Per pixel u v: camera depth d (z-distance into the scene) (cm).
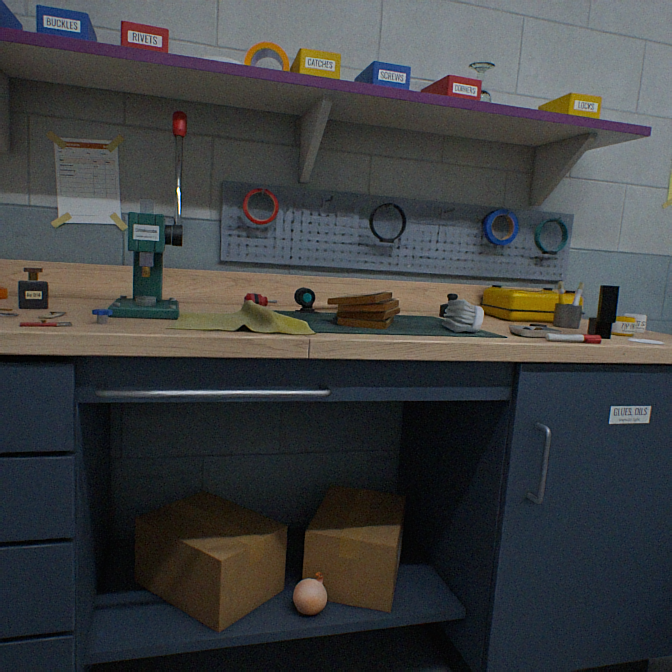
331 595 138.3
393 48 163.4
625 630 140.1
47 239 147.4
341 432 177.7
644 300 200.4
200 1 148.3
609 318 132.4
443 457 152.8
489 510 130.4
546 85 177.7
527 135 164.9
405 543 169.7
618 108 185.7
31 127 142.6
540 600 131.6
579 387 125.3
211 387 105.9
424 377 117.2
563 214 184.6
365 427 179.6
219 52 151.4
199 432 165.8
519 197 181.3
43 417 97.0
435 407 158.1
